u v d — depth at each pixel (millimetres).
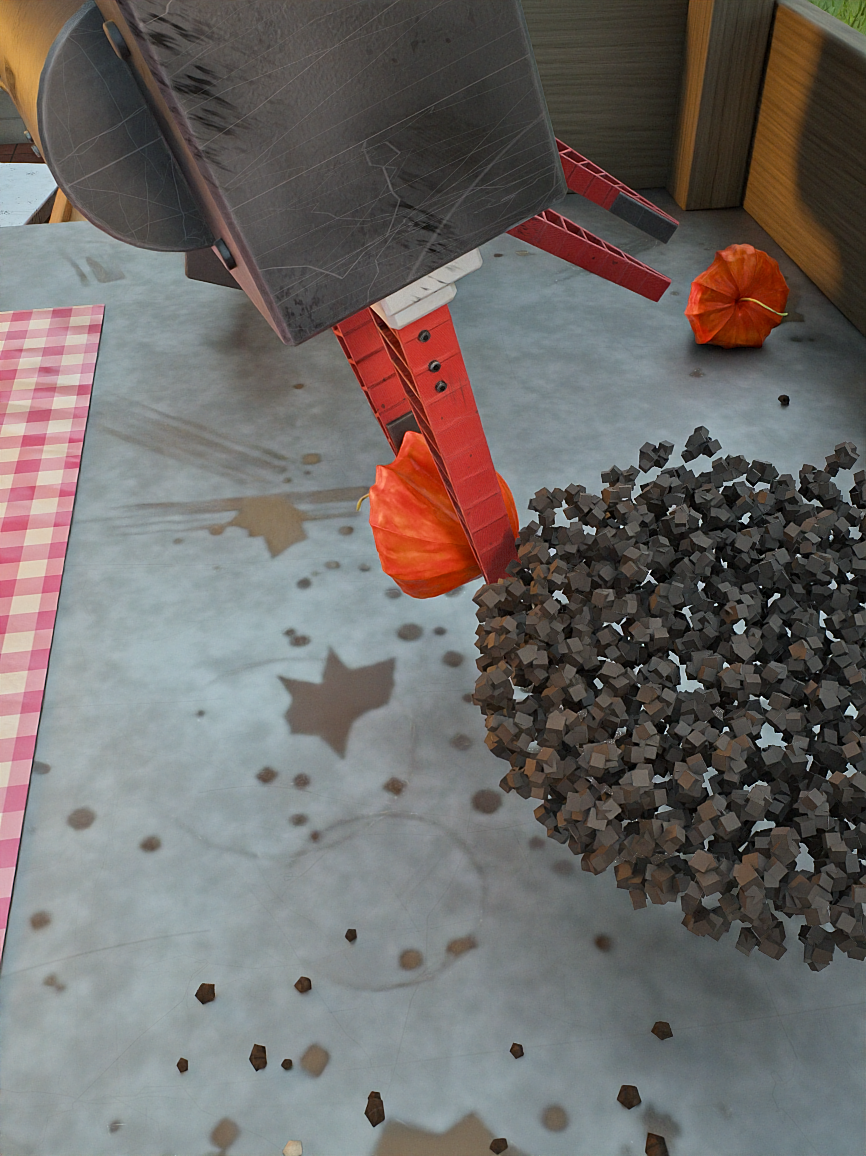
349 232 199
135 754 336
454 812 318
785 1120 251
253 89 179
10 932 290
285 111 183
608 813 222
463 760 332
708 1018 270
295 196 191
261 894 298
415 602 387
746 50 592
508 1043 265
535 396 491
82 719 347
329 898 296
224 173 184
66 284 582
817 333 532
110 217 214
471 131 198
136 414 483
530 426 472
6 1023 271
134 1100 256
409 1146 247
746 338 510
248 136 182
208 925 291
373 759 333
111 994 276
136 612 385
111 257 607
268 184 188
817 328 536
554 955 283
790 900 210
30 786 327
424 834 312
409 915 292
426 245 207
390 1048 265
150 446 464
